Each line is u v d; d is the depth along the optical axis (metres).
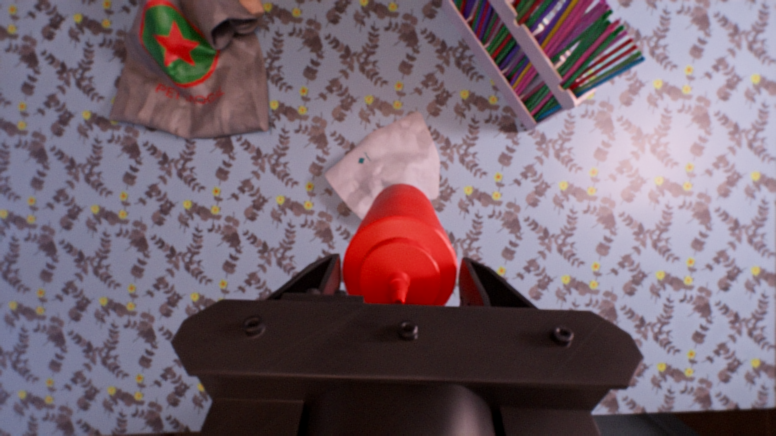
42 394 0.630
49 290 0.620
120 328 0.622
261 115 0.578
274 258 0.613
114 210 0.612
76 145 0.607
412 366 0.080
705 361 0.613
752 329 0.610
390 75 0.595
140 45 0.551
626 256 0.606
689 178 0.598
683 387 0.616
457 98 0.596
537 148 0.598
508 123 0.597
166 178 0.608
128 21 0.595
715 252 0.604
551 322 0.090
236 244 0.612
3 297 0.622
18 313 0.623
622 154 0.597
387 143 0.589
